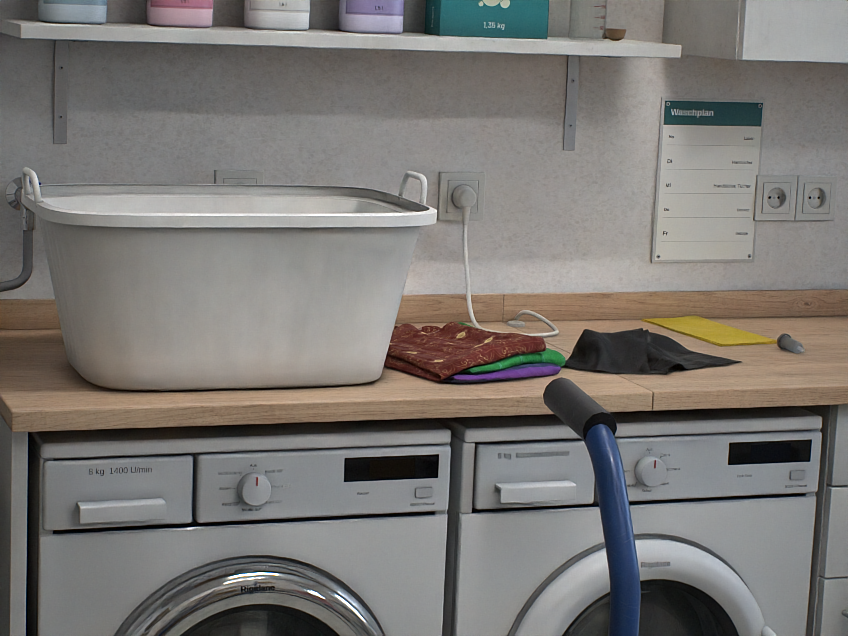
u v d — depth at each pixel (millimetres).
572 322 3686
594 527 3140
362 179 3555
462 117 3596
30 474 2919
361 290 2989
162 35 3175
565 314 3697
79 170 3389
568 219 3697
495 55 3597
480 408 3005
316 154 3519
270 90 3473
